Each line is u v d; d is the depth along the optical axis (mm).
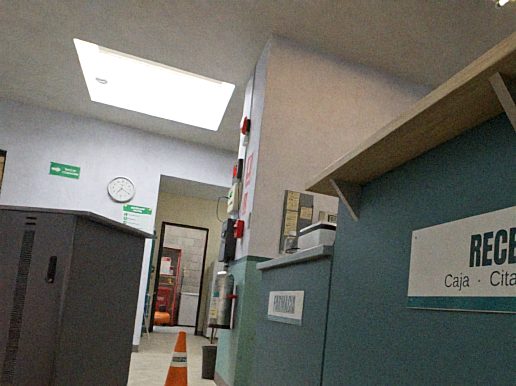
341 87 3401
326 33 3135
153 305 8172
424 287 853
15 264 1951
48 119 4888
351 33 3110
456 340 755
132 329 2494
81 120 5021
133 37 3396
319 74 3328
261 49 3403
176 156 5433
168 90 4905
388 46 3221
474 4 2721
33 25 3357
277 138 3169
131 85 4749
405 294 922
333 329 1253
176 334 8298
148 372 3932
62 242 1943
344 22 2999
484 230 715
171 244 11307
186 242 11461
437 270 820
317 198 3279
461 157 800
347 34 3125
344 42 3221
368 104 3494
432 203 869
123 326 2402
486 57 599
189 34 3293
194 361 4894
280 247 3128
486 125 747
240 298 3096
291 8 2907
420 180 919
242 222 3292
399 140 868
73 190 4960
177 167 5433
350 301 1169
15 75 4189
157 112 4849
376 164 1017
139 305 5192
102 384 2254
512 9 2735
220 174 5647
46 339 1907
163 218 8274
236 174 3598
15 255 1955
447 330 780
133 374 3769
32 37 3520
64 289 1927
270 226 3120
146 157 5290
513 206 663
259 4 2896
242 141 3573
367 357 1045
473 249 734
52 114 4906
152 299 8258
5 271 1952
